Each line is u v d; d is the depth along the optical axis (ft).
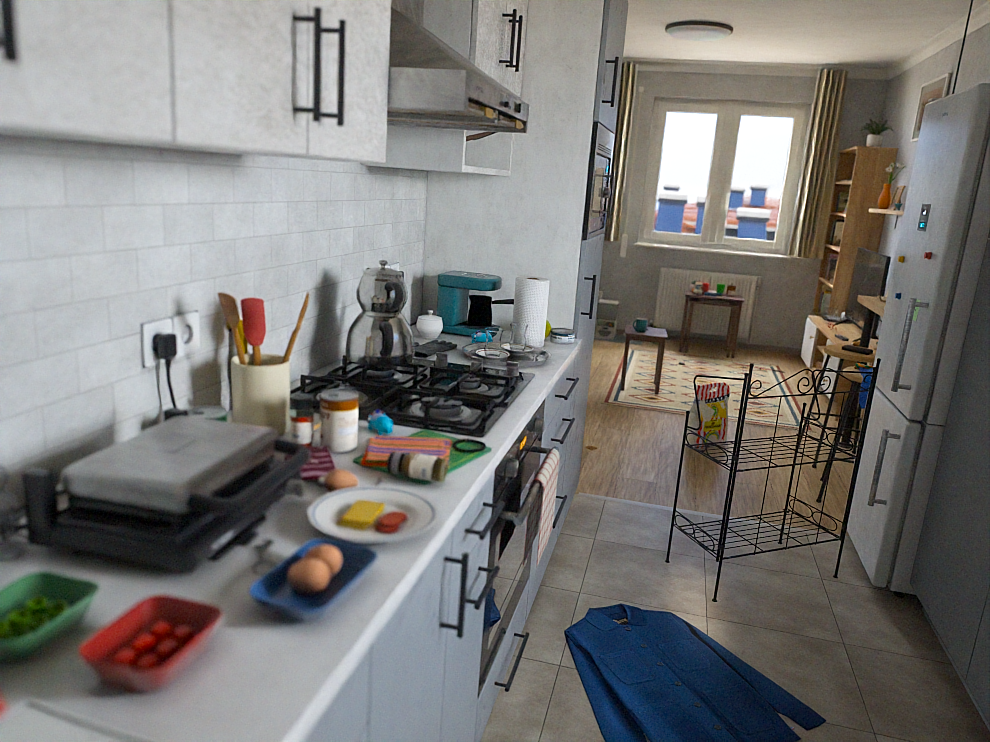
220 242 5.094
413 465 4.370
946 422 8.609
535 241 8.811
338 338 7.092
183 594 3.133
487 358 7.423
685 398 17.810
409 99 4.851
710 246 24.059
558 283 8.854
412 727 4.036
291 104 3.733
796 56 20.582
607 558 9.896
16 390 3.641
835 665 7.954
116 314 4.229
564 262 8.782
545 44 8.302
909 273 9.516
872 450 10.136
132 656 2.608
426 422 5.405
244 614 3.025
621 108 22.878
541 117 8.484
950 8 14.611
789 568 9.980
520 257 8.896
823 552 10.507
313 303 6.514
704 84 22.819
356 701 3.140
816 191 22.182
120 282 4.228
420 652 4.003
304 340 6.439
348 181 6.878
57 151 3.698
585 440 14.422
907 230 9.840
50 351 3.811
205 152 4.817
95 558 3.360
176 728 2.396
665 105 23.403
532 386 6.705
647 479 12.699
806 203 22.496
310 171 6.171
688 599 9.039
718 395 14.502
